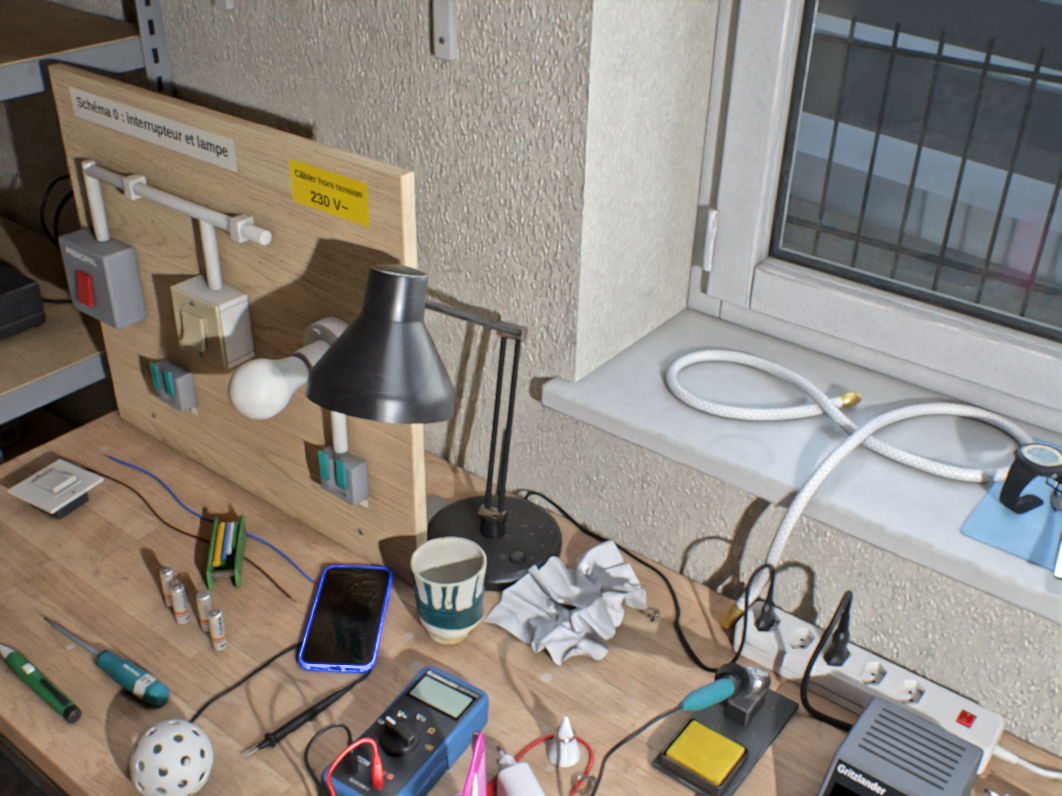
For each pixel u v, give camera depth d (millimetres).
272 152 1108
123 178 1263
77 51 1407
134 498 1406
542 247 1248
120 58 1458
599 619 1187
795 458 1176
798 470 1157
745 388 1299
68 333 1637
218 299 1224
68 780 1043
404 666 1165
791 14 1206
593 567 1286
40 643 1183
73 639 1171
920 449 1195
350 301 1128
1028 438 1190
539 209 1227
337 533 1327
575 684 1147
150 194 1245
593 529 1388
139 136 1244
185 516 1377
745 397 1281
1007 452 1193
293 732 1086
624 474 1314
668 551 1321
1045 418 1227
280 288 1195
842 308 1305
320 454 1226
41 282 1783
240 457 1398
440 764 1033
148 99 1204
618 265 1291
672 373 1300
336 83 1348
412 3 1220
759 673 1082
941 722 1065
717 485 1230
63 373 1552
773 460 1172
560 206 1207
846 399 1251
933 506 1107
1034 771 1040
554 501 1412
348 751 927
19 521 1362
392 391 931
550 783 1039
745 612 1115
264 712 1107
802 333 1379
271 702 1119
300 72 1380
